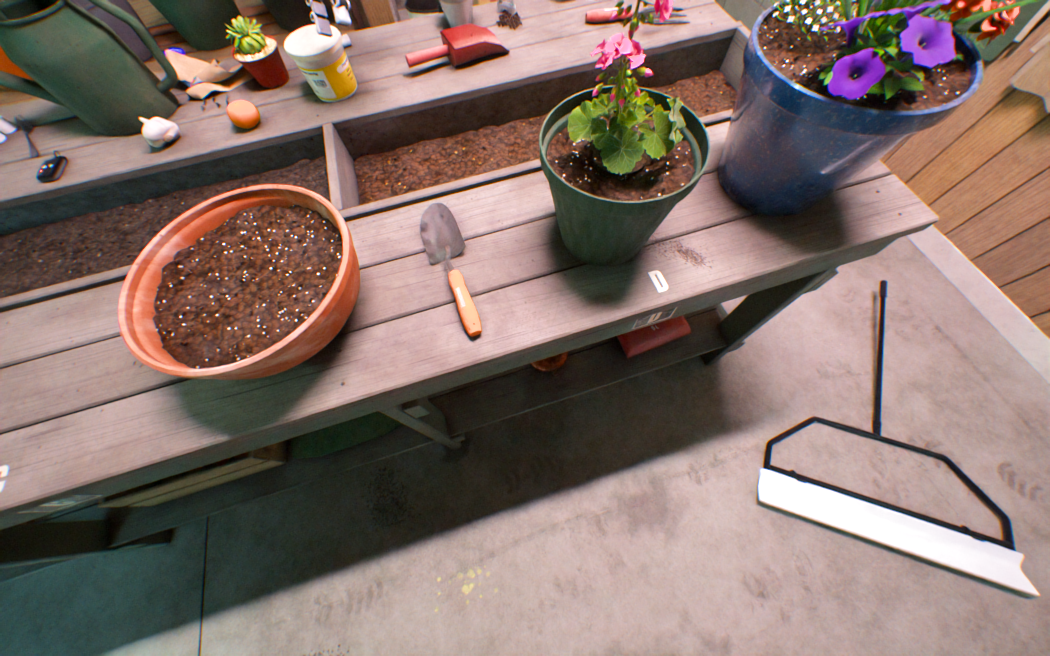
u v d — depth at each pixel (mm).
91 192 846
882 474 1317
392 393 618
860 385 1455
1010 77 1304
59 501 614
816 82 518
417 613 1196
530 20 1049
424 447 1419
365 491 1360
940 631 1126
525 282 675
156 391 612
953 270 1611
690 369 1510
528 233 723
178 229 576
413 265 701
